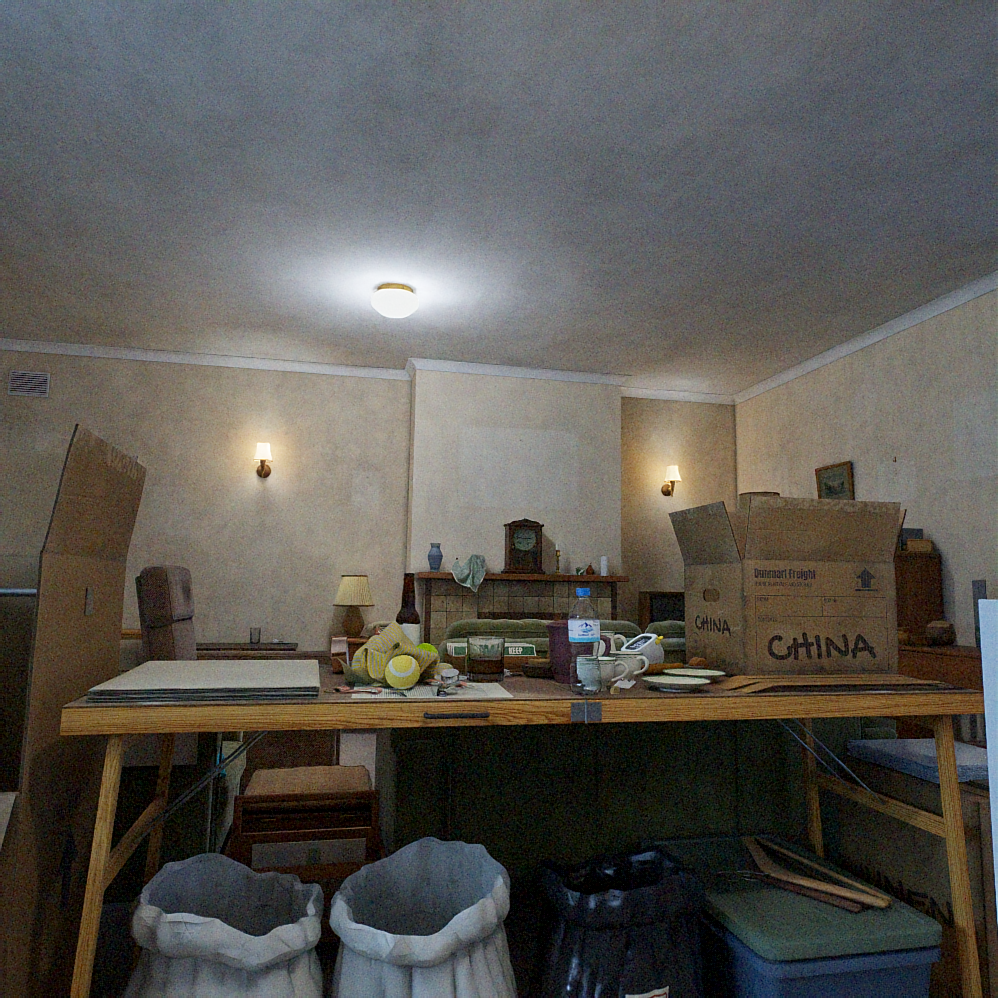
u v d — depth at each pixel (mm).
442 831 1944
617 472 5404
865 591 1779
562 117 2486
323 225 3259
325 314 4327
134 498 1720
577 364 5206
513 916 2160
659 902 1396
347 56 2217
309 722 1285
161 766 1687
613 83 2316
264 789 2205
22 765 1207
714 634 1835
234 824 1920
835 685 1648
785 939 1415
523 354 5004
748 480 5772
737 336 4584
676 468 5686
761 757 2149
